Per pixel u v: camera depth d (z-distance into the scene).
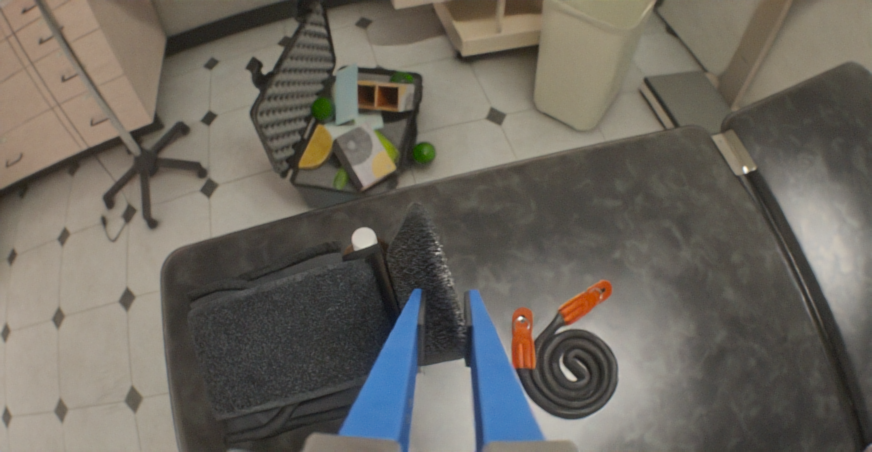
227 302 0.259
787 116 0.714
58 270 1.391
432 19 1.956
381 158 1.331
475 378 0.146
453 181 0.696
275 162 1.288
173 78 1.826
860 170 0.627
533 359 0.554
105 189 1.556
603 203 0.676
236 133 1.662
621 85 1.785
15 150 1.347
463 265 0.630
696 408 0.534
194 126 1.686
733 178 0.710
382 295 0.274
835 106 0.681
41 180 1.588
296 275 0.265
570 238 0.649
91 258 1.417
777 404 0.528
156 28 1.688
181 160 1.521
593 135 1.657
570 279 0.620
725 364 0.559
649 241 0.647
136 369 1.244
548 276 0.622
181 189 1.549
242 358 0.253
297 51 1.286
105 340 1.281
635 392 0.548
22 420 1.112
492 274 0.624
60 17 1.040
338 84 1.471
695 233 0.653
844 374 0.550
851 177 0.631
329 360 0.253
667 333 0.583
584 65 1.396
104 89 1.353
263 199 1.527
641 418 0.532
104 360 1.249
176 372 0.557
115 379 1.223
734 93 1.601
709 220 0.665
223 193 1.539
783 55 1.369
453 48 1.863
